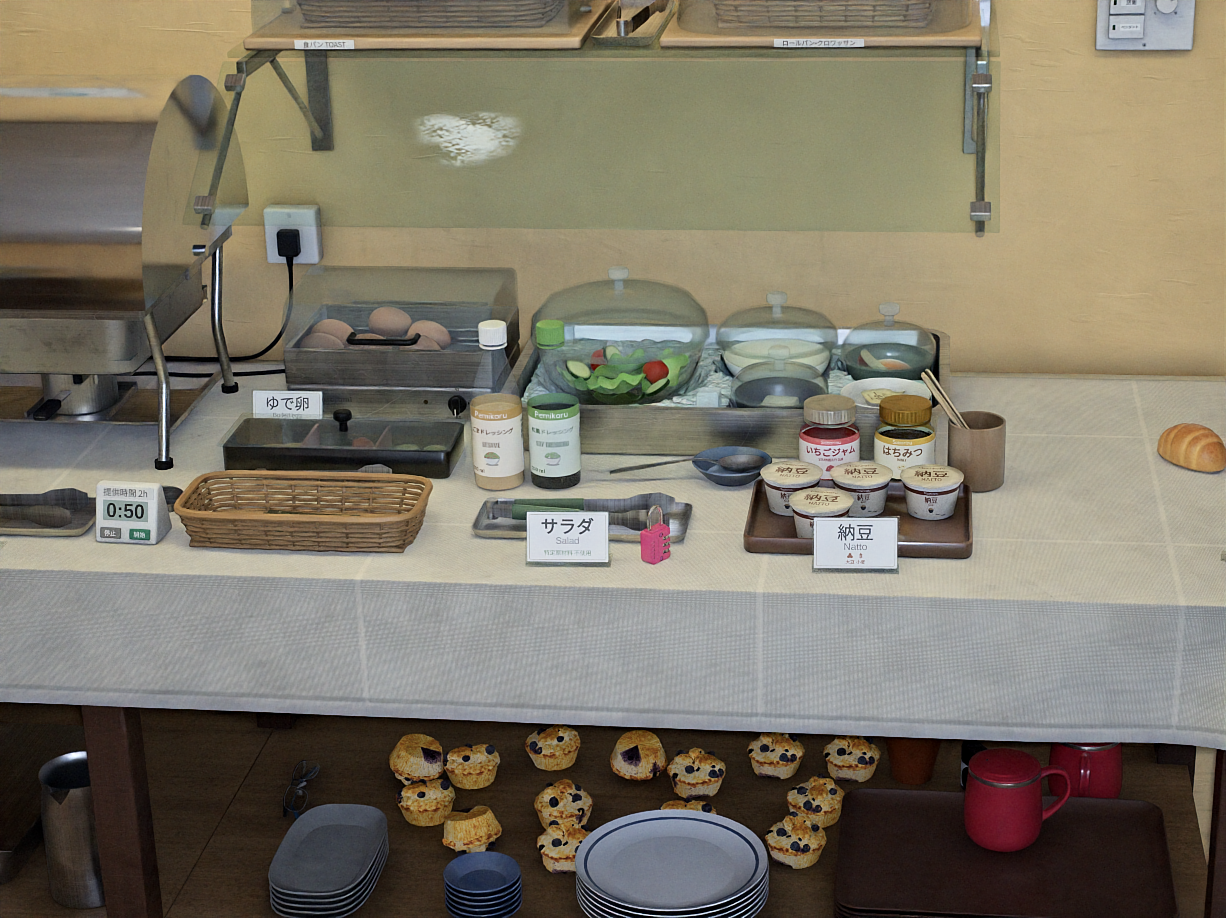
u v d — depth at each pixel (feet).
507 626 7.883
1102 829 9.197
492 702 7.998
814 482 8.238
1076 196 9.504
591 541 7.919
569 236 9.866
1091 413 9.214
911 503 8.210
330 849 9.279
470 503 8.512
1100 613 7.564
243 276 10.138
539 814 9.637
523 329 10.048
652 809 9.782
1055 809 9.104
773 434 8.793
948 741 10.268
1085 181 9.476
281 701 8.113
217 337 9.576
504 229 9.895
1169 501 8.338
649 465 8.640
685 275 9.858
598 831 9.228
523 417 8.911
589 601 7.806
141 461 9.016
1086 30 9.255
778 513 8.286
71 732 10.115
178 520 8.439
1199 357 9.679
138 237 8.408
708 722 7.912
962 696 7.745
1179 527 8.113
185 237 8.897
